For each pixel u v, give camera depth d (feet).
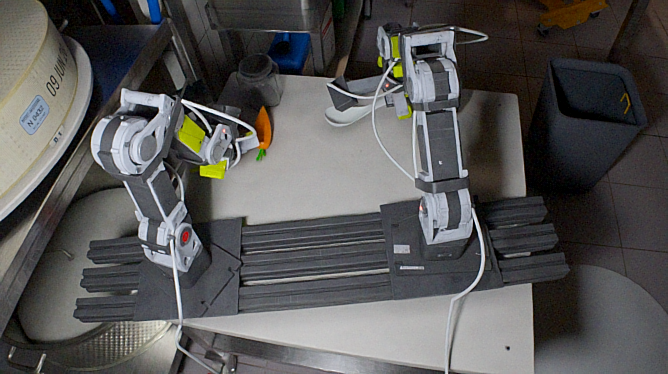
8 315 1.986
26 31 2.397
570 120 4.297
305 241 2.918
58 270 4.287
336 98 3.147
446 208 2.273
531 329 2.524
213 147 2.497
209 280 2.656
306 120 3.634
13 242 2.147
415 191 3.155
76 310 2.628
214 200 3.223
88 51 3.099
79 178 2.461
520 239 2.732
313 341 2.582
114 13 4.356
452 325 2.580
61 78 2.466
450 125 2.292
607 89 4.959
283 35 4.830
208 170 2.659
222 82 4.937
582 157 4.780
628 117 4.513
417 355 2.493
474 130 3.456
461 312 2.622
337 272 2.808
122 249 2.875
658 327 4.294
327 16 5.404
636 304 4.471
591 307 4.508
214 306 2.586
